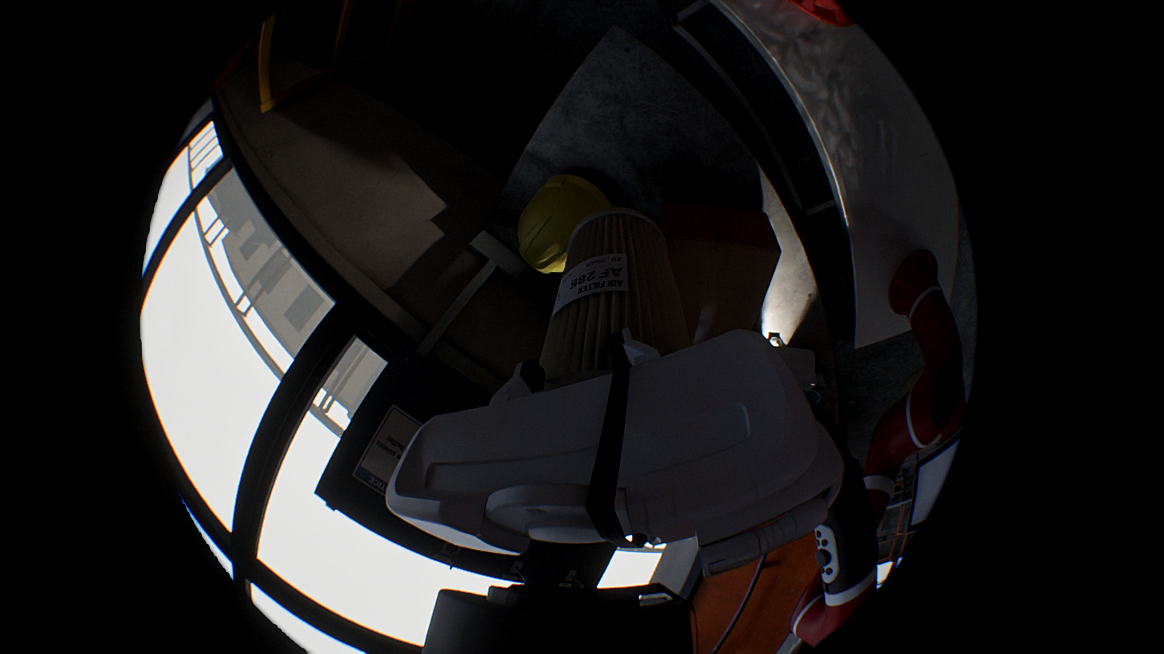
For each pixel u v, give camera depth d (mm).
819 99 135
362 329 551
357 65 615
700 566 857
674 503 53
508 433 106
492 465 95
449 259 739
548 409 109
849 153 159
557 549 526
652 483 62
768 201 351
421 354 559
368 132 676
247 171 314
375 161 673
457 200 816
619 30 228
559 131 438
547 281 837
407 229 688
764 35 110
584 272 245
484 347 716
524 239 507
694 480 56
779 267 434
